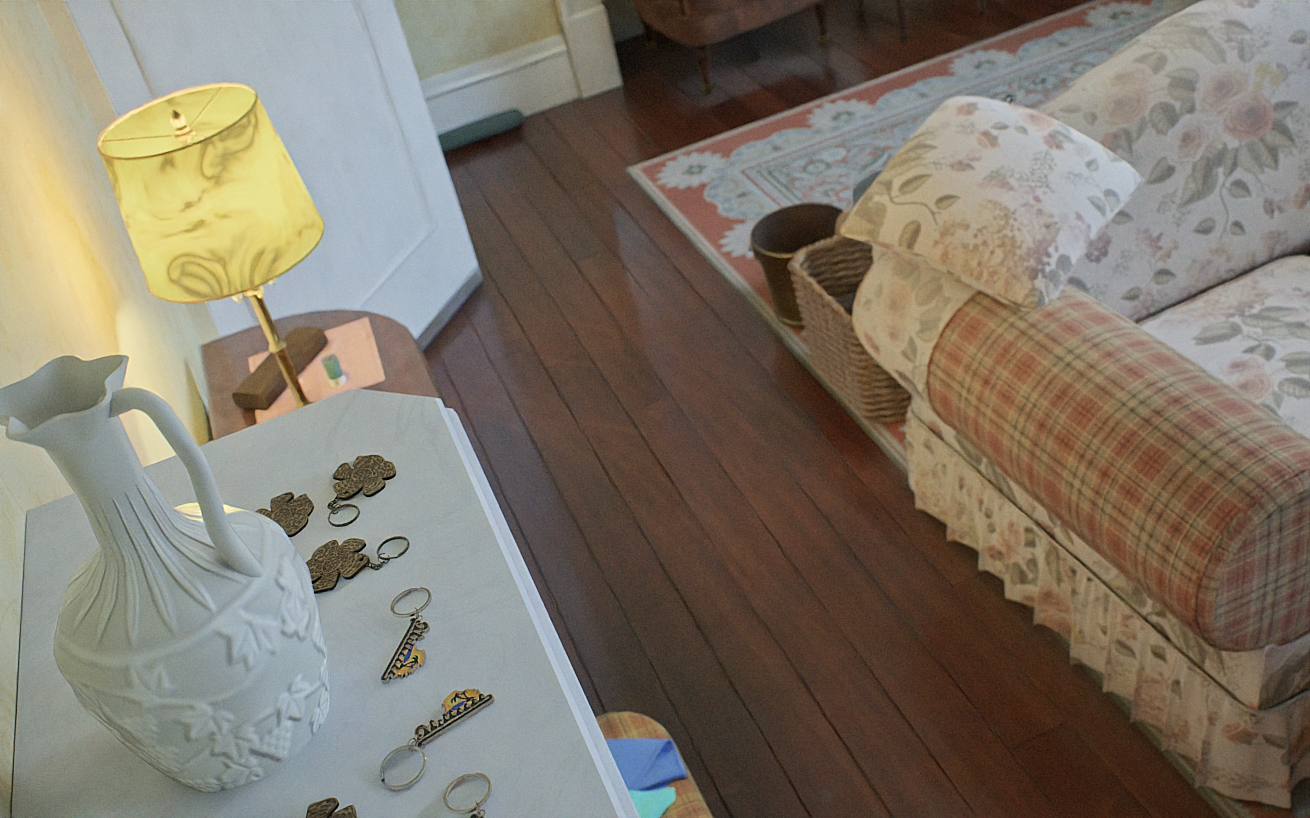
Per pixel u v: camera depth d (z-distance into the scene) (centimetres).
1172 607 181.5
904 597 255.5
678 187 410.6
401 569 95.6
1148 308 242.2
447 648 88.2
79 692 76.7
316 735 84.2
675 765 186.3
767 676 246.4
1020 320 209.2
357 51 327.7
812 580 264.0
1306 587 180.9
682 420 315.0
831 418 304.3
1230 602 175.4
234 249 170.3
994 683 234.8
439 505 100.7
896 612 252.8
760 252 325.5
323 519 102.2
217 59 284.4
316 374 217.7
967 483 249.7
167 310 237.1
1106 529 188.1
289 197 174.9
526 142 462.2
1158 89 233.6
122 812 82.3
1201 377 190.0
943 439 256.1
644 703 247.1
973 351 212.6
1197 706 204.1
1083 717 225.3
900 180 220.7
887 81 442.1
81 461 71.5
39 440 69.1
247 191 169.0
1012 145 218.0
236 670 75.8
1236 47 235.4
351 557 97.2
